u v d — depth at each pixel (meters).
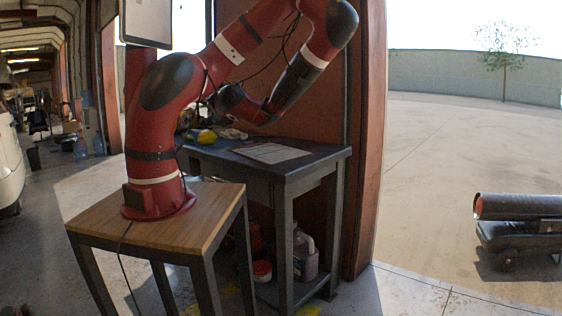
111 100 4.453
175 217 0.609
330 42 0.670
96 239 0.530
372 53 1.255
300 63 0.735
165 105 0.552
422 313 1.230
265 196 1.006
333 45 0.676
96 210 0.621
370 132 1.352
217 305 0.554
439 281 1.455
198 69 0.603
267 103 0.887
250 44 0.721
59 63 10.164
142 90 0.533
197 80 0.604
